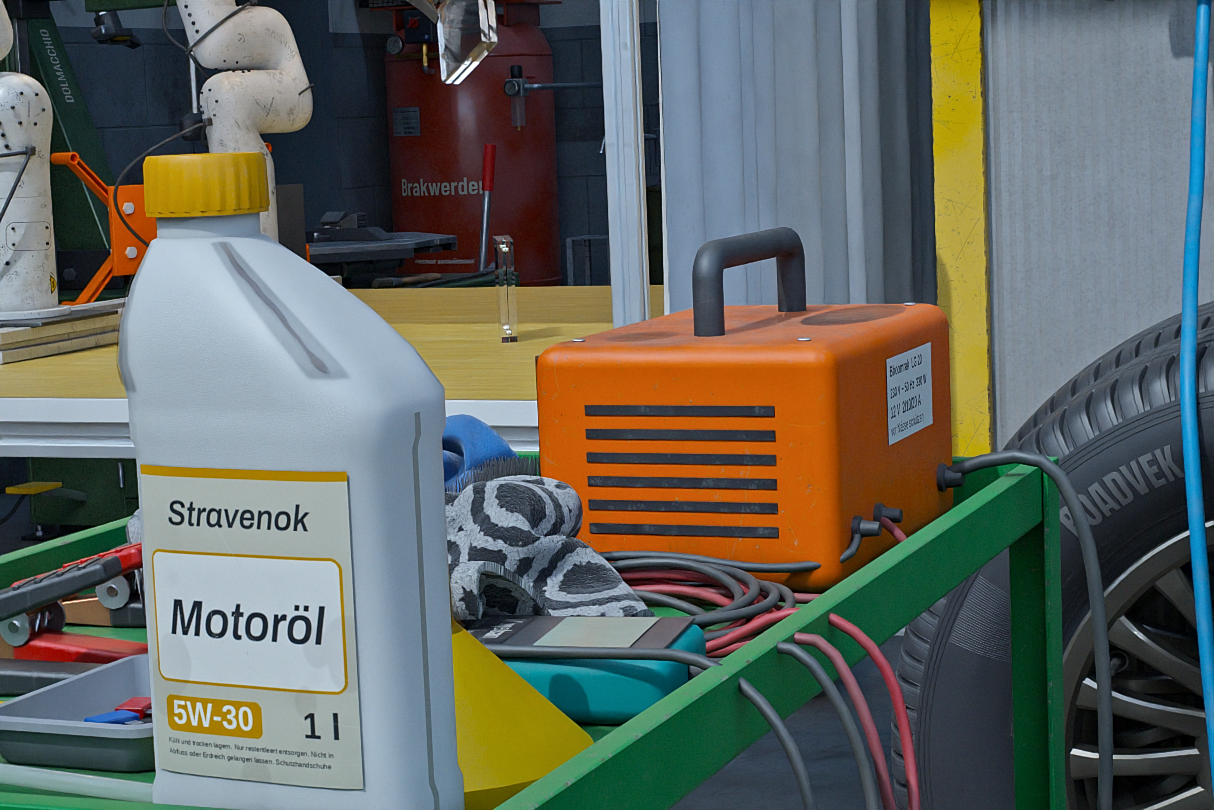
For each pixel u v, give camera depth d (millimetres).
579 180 9480
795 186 2904
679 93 2532
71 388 2856
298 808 802
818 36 3007
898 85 3283
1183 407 2232
